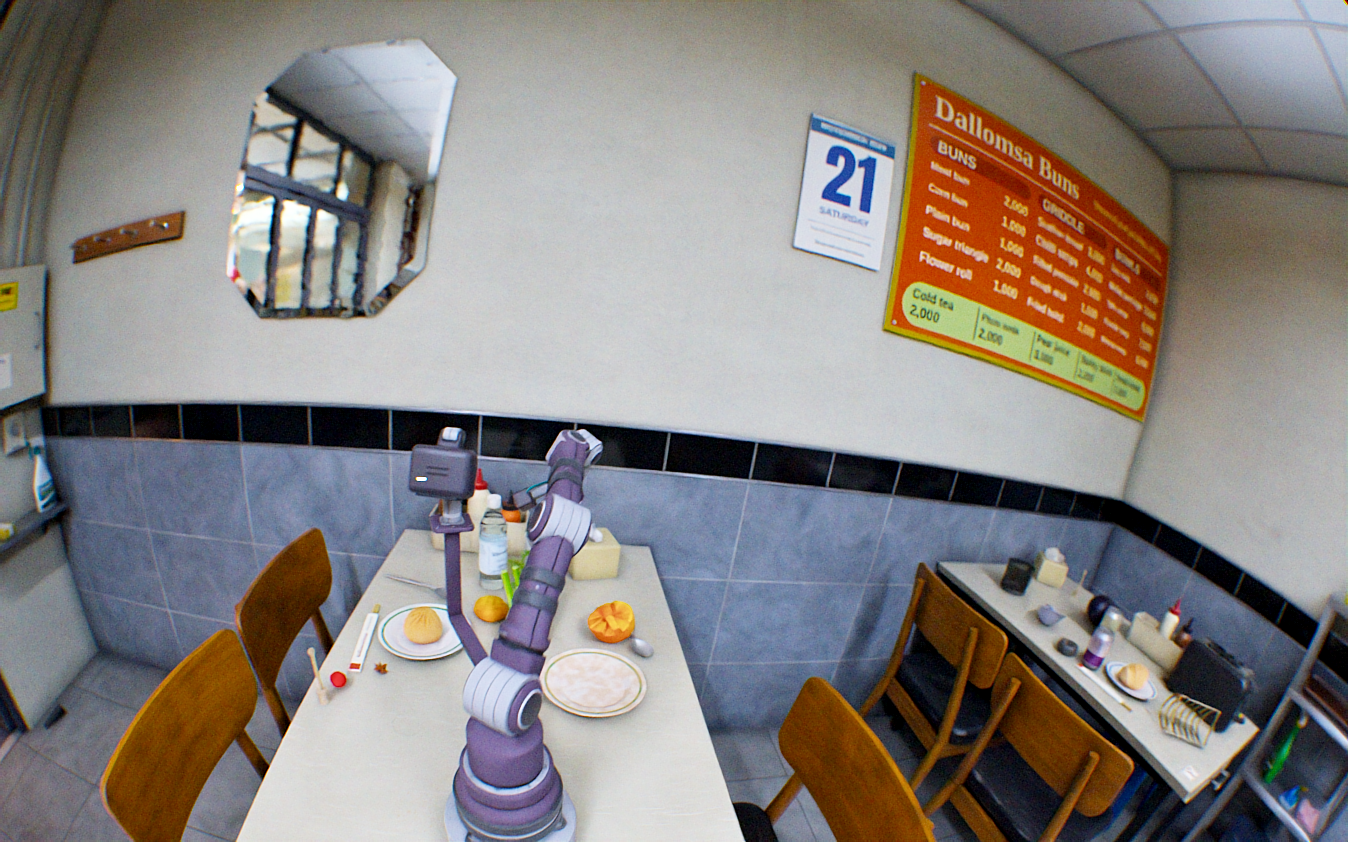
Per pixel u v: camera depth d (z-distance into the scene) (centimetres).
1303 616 83.6
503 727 47.2
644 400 137.1
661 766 76.1
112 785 36.7
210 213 93.5
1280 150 54.5
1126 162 123.9
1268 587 102.7
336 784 59.1
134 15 46.6
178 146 80.9
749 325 133.7
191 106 76.6
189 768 56.8
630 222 119.0
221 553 129.8
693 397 138.9
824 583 167.8
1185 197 123.8
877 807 71.2
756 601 165.8
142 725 48.1
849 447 151.7
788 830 143.7
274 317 110.3
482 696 47.8
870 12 99.6
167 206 87.8
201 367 109.5
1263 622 103.0
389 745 68.8
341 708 72.9
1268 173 71.6
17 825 46.3
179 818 49.6
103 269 87.0
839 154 117.0
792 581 165.3
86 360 95.6
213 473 120.7
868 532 163.3
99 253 83.1
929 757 134.0
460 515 75.8
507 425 132.9
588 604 117.9
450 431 70.4
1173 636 115.1
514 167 108.8
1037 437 162.7
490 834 50.6
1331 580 72.0
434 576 117.5
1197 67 56.2
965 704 140.3
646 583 131.1
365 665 84.1
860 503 158.7
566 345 128.5
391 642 89.9
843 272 131.5
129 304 95.0
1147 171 125.8
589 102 104.9
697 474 146.5
